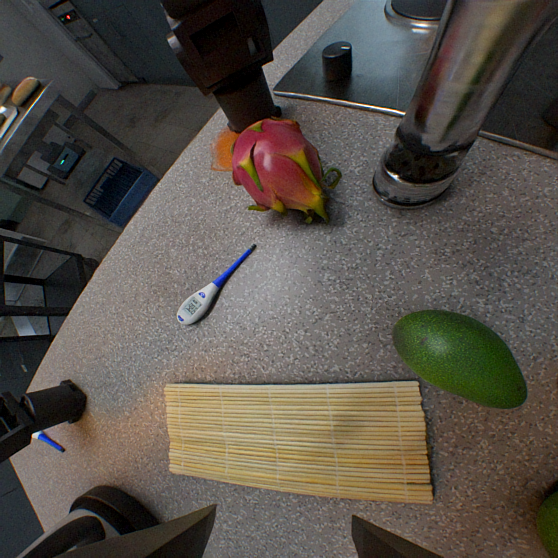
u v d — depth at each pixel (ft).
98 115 7.572
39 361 4.285
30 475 0.879
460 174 0.533
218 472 0.546
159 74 5.630
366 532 0.191
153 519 0.606
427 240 0.533
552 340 0.405
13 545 1.782
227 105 0.650
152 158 5.674
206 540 0.202
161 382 0.708
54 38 5.681
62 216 6.759
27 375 3.816
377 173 0.529
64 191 7.095
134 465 0.683
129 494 0.668
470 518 0.375
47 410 0.680
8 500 2.041
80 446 0.786
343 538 0.445
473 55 0.210
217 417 0.588
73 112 2.490
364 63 0.675
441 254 0.516
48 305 4.970
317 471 0.481
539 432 0.375
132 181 4.654
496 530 0.354
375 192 0.578
